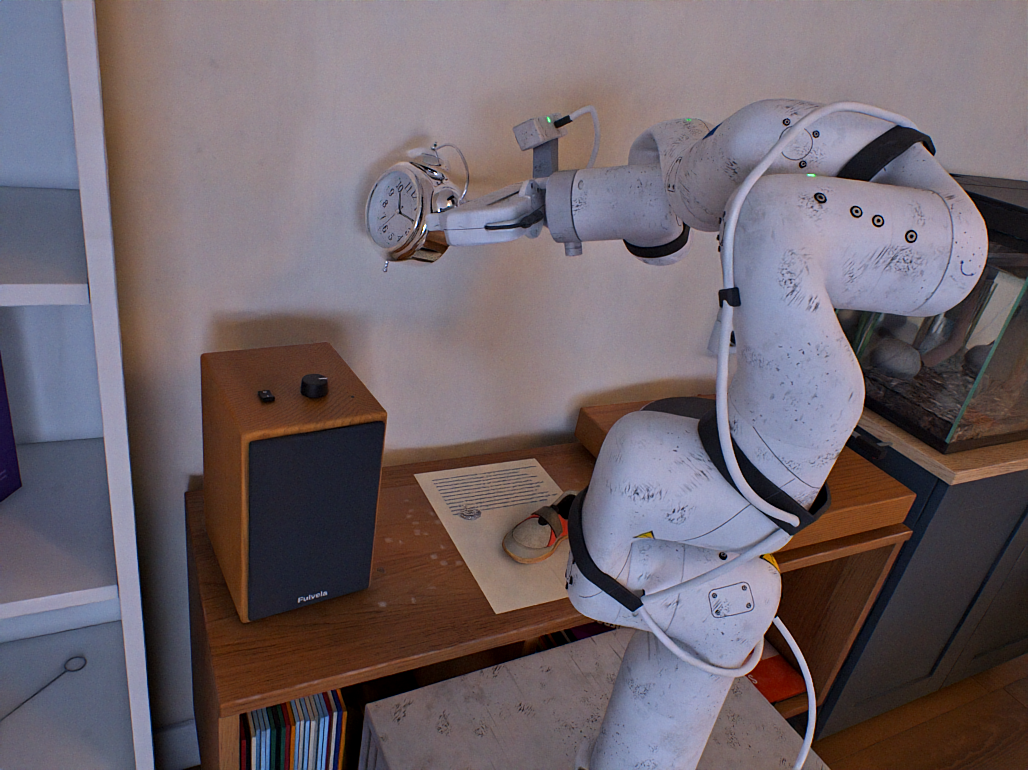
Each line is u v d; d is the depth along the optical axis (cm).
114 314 59.3
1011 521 141.6
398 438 117.3
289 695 75.3
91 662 99.3
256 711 82.1
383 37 88.3
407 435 117.8
